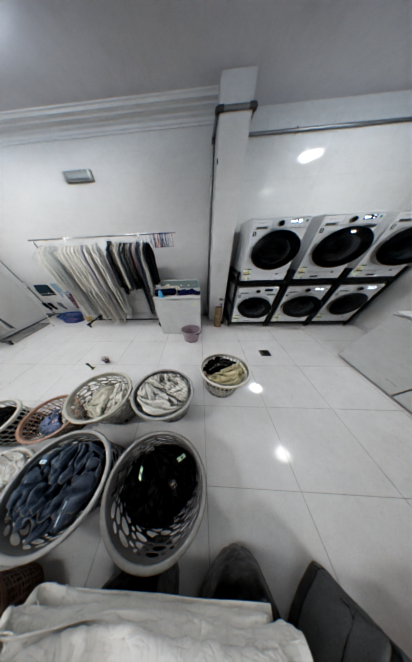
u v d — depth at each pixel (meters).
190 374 1.761
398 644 0.558
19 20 0.770
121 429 1.260
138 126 1.417
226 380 1.156
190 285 2.350
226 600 0.462
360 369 1.660
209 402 1.440
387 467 0.984
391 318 1.385
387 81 1.166
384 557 0.709
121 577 0.573
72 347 2.354
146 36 0.851
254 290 2.111
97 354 2.171
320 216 1.499
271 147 1.495
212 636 0.369
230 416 1.315
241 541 0.764
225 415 1.325
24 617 0.400
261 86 1.157
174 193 1.792
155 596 0.472
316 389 1.514
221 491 0.920
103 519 0.580
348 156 1.520
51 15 0.759
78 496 0.618
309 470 0.987
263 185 1.706
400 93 1.255
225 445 1.129
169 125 1.412
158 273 2.389
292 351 2.045
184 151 1.540
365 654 0.420
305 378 1.639
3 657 0.318
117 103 1.222
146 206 1.897
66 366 1.974
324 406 1.358
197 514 0.589
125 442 1.174
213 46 0.908
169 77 1.064
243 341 2.299
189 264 2.455
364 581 0.662
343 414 1.289
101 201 1.875
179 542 0.549
